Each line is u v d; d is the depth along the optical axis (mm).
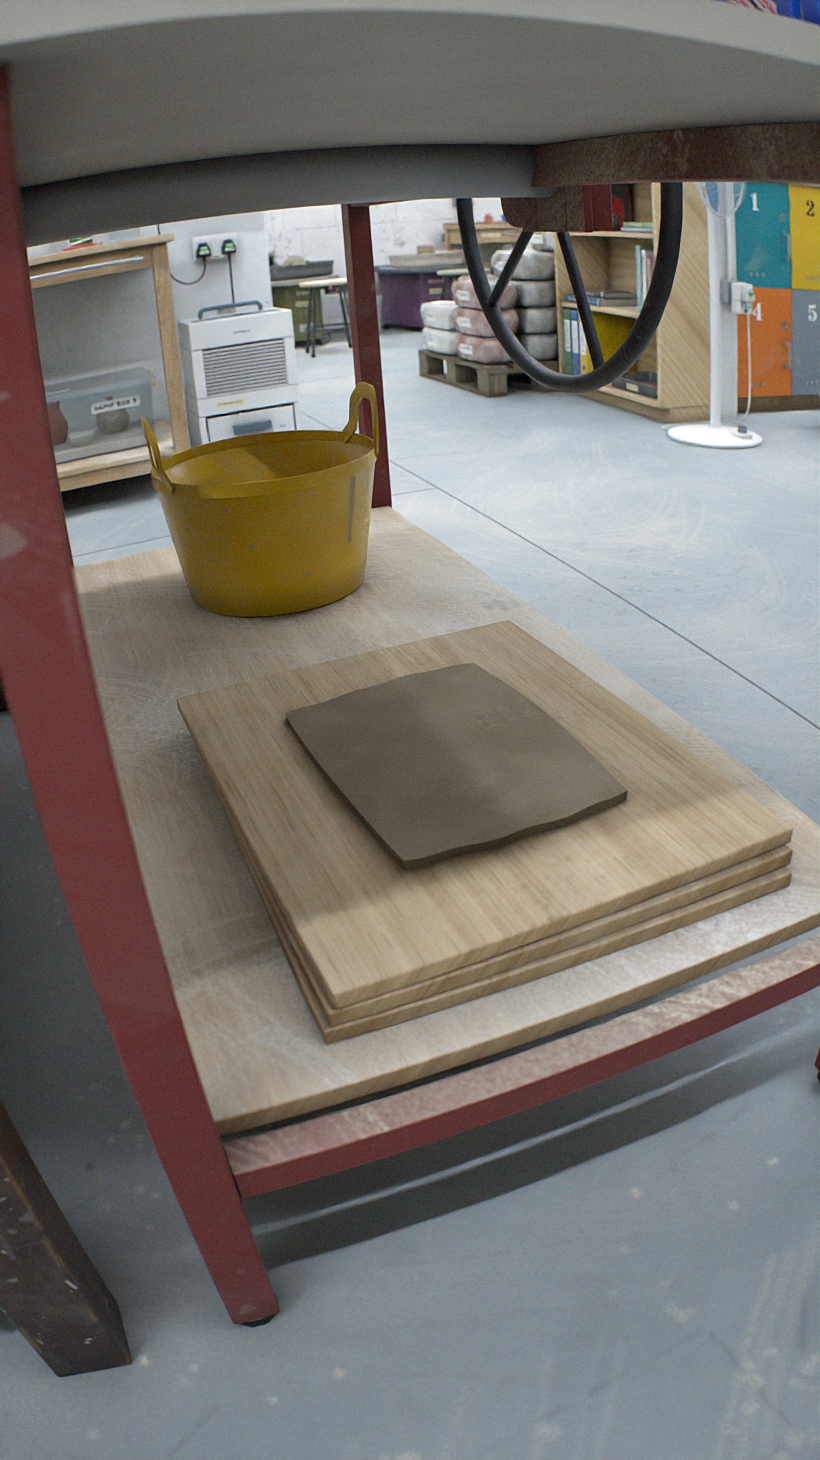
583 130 769
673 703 1546
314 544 1314
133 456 2762
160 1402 621
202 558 1329
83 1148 859
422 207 6387
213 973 746
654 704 1071
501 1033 673
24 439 360
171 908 819
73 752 428
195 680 1203
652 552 2165
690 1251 719
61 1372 629
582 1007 689
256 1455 580
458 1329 679
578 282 1128
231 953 766
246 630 1327
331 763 903
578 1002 693
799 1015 944
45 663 405
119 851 458
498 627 1166
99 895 464
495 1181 810
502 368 3882
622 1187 789
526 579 2054
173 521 1329
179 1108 546
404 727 952
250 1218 788
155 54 332
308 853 800
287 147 822
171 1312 700
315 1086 641
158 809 955
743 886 765
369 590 1423
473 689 1012
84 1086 931
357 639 1274
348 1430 600
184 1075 535
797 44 349
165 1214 792
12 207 315
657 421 3415
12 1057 966
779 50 349
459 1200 795
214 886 843
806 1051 899
